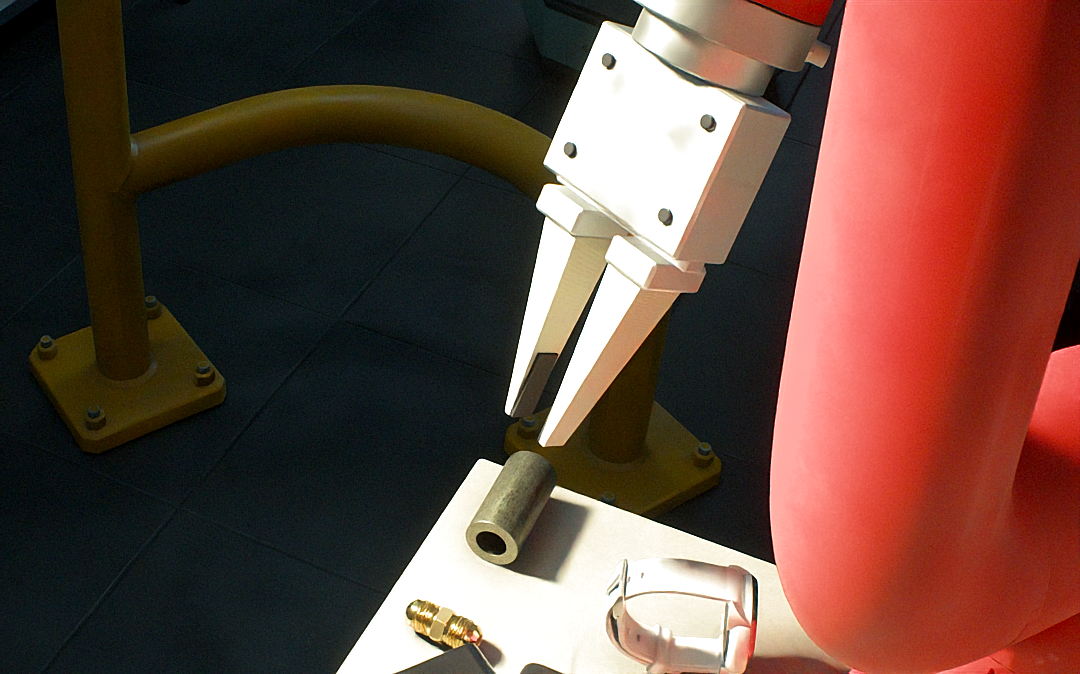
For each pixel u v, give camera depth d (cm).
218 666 170.7
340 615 178.2
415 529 189.9
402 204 244.5
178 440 198.7
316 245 234.2
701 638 67.8
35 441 196.2
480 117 191.0
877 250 32.1
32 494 188.8
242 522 188.4
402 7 299.2
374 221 240.3
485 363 215.6
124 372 199.9
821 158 34.3
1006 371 31.3
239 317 219.3
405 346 217.1
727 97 53.4
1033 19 26.7
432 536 72.8
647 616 69.9
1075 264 30.1
